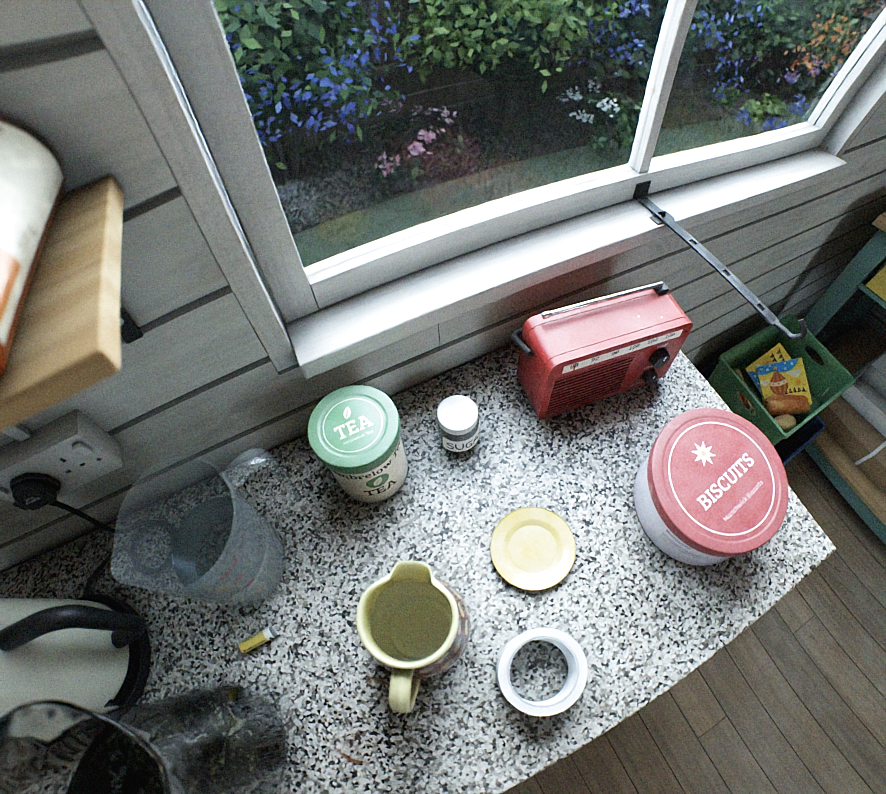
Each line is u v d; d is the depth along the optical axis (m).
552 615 0.535
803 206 0.872
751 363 1.364
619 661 0.498
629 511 0.598
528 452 0.653
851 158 0.799
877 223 0.943
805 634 1.207
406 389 0.727
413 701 0.410
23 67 0.226
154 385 0.478
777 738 1.072
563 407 0.665
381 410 0.546
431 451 0.663
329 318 0.565
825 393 1.232
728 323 1.225
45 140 0.255
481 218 0.578
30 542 0.567
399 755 0.456
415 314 0.560
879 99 0.673
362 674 0.509
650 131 0.567
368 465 0.514
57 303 0.215
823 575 1.296
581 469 0.635
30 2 0.210
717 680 1.172
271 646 0.528
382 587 0.430
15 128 0.228
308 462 0.663
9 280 0.186
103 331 0.202
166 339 0.441
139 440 0.530
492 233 0.600
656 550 0.566
